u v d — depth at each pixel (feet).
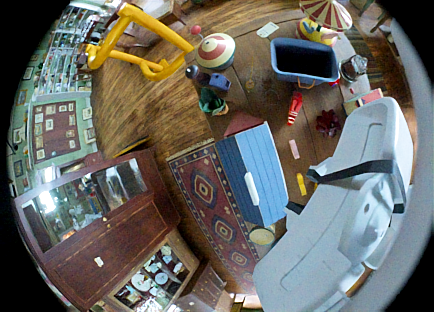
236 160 1.203
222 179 4.836
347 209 0.191
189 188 5.474
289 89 1.381
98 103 7.151
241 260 5.754
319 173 0.427
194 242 6.513
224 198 5.020
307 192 1.609
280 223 1.857
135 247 3.187
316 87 1.251
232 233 5.383
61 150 5.035
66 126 5.546
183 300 3.981
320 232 0.219
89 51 1.390
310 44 0.809
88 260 1.540
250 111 1.616
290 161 1.601
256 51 1.362
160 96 4.876
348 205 0.194
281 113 1.495
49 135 3.835
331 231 0.198
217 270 6.778
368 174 0.174
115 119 6.439
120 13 0.749
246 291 6.771
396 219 0.331
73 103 6.058
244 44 1.376
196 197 5.474
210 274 6.029
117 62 5.446
